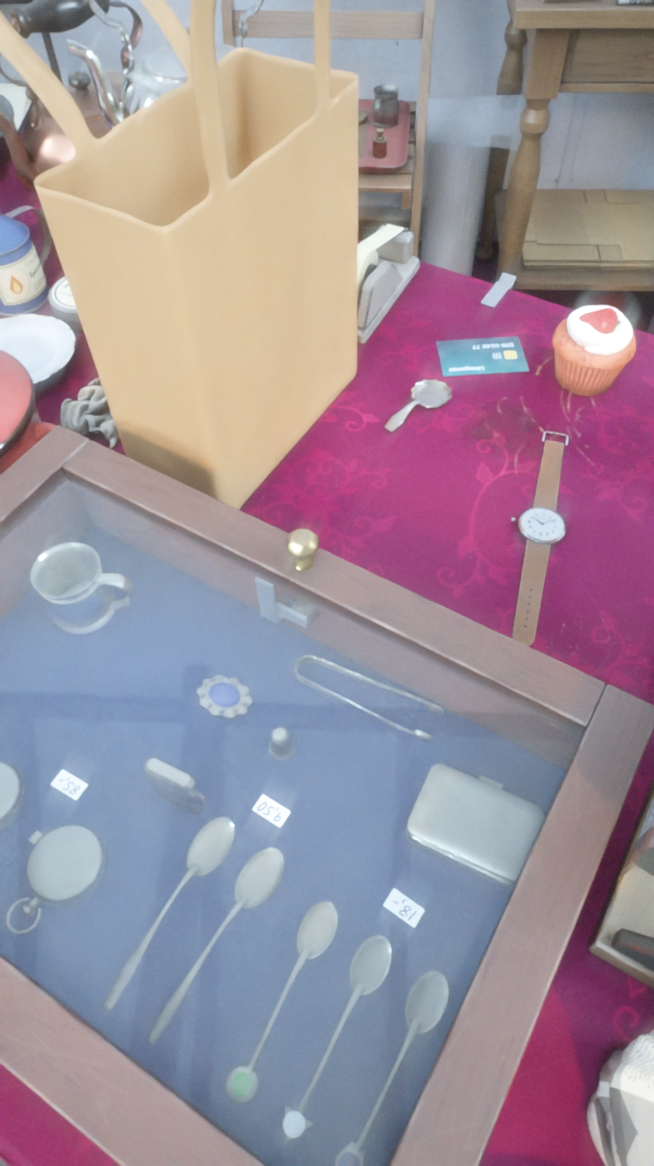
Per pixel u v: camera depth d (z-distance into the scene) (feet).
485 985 1.183
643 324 6.574
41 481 1.810
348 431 2.395
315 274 2.018
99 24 6.089
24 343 2.632
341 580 1.627
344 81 1.849
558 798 1.347
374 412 2.442
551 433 2.354
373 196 7.080
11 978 1.205
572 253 5.930
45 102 1.586
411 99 6.006
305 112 1.957
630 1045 1.248
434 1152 1.066
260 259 1.767
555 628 1.966
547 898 1.253
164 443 2.037
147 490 1.786
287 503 2.228
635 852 1.136
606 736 1.410
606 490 2.232
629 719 1.429
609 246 5.972
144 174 1.817
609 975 1.512
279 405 2.149
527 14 4.257
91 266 1.664
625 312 6.673
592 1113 1.358
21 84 2.524
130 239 1.538
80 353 2.644
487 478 2.269
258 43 6.131
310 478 2.286
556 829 1.316
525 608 1.992
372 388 2.507
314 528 2.173
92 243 1.608
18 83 2.519
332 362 2.331
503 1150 1.358
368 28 5.065
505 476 2.272
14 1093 1.424
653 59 4.569
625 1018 1.470
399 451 2.341
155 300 1.630
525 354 2.584
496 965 1.198
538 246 5.995
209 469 2.003
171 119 1.829
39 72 1.584
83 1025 1.167
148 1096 1.112
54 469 1.831
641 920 1.497
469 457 2.320
